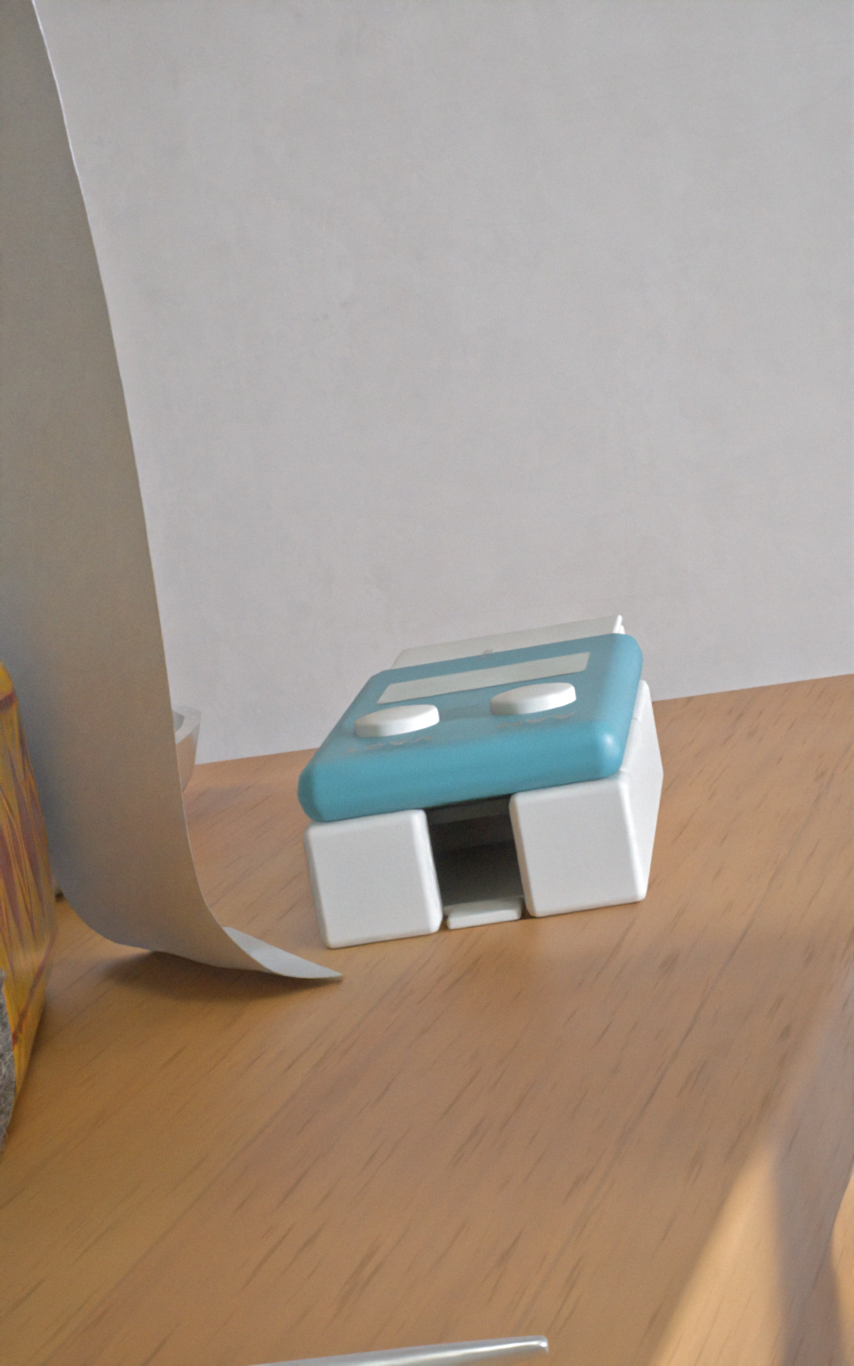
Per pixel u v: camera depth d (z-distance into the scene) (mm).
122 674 587
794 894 584
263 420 861
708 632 844
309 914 642
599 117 828
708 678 846
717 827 656
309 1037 544
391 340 850
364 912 604
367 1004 560
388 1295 404
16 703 598
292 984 585
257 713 875
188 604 874
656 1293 387
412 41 836
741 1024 503
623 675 655
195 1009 578
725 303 829
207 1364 390
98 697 596
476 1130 471
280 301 855
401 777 600
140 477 871
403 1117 485
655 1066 488
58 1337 409
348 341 853
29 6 583
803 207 821
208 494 868
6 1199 477
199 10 847
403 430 853
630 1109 468
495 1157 456
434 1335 386
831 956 535
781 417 831
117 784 593
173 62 851
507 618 855
